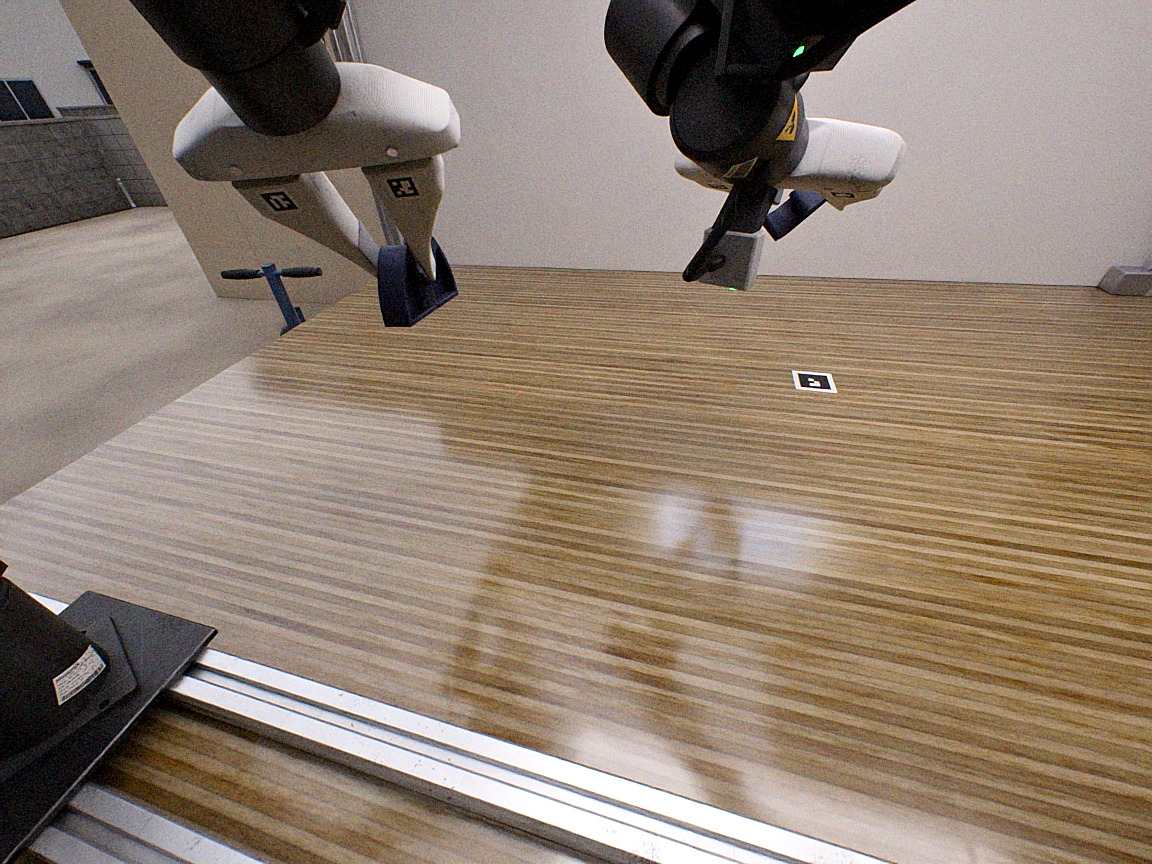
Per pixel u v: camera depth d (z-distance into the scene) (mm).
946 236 772
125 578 394
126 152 6917
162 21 153
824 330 688
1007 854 228
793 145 247
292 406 601
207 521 442
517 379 624
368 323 808
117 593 382
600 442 505
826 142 265
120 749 288
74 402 2451
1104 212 700
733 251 294
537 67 784
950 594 339
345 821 253
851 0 191
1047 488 416
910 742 267
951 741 267
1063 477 425
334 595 368
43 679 250
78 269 4593
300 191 244
